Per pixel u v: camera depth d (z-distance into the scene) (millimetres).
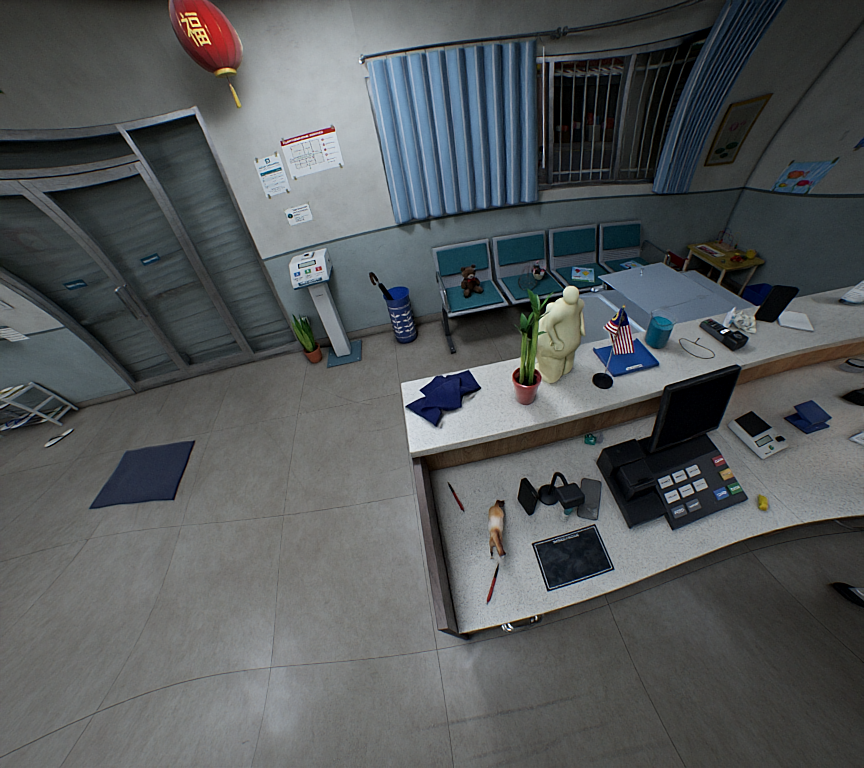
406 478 2071
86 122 1677
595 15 1704
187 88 1642
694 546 878
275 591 1602
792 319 1092
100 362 2857
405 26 1626
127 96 1627
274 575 1673
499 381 1107
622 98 2076
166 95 1646
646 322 1481
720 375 891
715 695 1060
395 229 2605
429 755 1046
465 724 1095
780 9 1755
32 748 1279
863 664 1104
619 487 1058
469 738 1064
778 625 1169
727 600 1242
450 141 2104
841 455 995
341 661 1320
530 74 1800
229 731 1168
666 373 1013
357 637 1402
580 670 1167
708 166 2472
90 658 1436
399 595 1547
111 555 1822
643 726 1027
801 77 2136
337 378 2878
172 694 1279
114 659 1412
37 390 2948
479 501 1154
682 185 2483
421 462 994
